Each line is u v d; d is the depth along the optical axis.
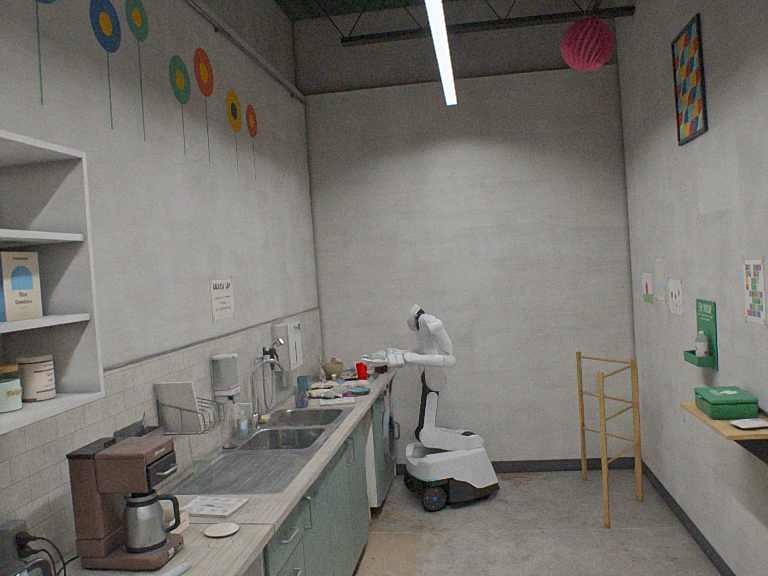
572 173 5.236
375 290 5.508
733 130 2.944
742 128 2.841
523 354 5.356
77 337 1.817
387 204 5.461
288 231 4.832
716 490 3.457
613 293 5.232
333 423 3.690
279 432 3.644
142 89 2.774
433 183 5.399
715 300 3.330
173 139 3.045
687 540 3.877
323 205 5.540
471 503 4.778
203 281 3.290
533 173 5.280
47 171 1.808
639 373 5.118
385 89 5.421
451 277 5.412
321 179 5.532
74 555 2.066
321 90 5.590
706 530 3.650
